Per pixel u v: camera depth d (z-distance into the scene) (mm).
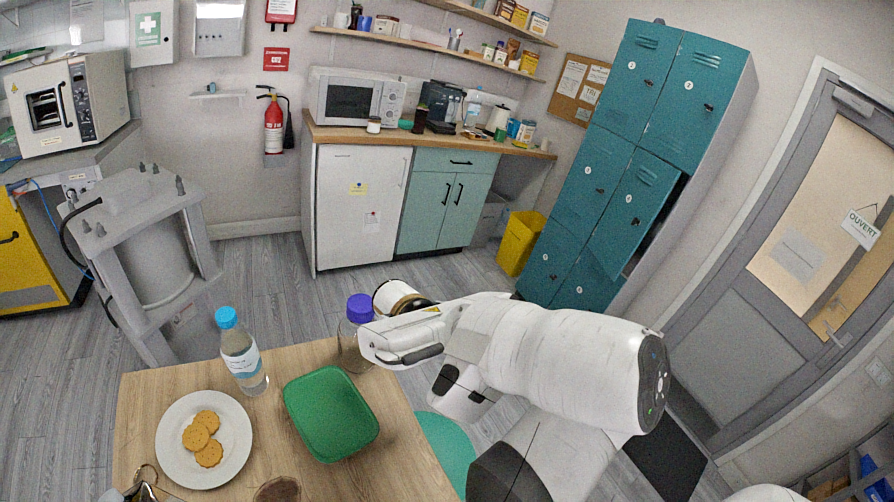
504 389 243
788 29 648
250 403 474
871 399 483
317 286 1737
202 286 924
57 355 786
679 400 1479
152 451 329
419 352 272
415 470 463
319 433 424
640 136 1143
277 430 452
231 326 385
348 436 434
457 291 2007
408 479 447
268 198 1883
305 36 1356
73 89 575
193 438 367
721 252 1236
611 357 169
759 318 1079
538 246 1801
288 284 1686
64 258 914
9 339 650
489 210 2242
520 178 2429
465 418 266
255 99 1447
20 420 475
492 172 1918
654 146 1096
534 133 2297
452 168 1750
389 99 1421
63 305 951
